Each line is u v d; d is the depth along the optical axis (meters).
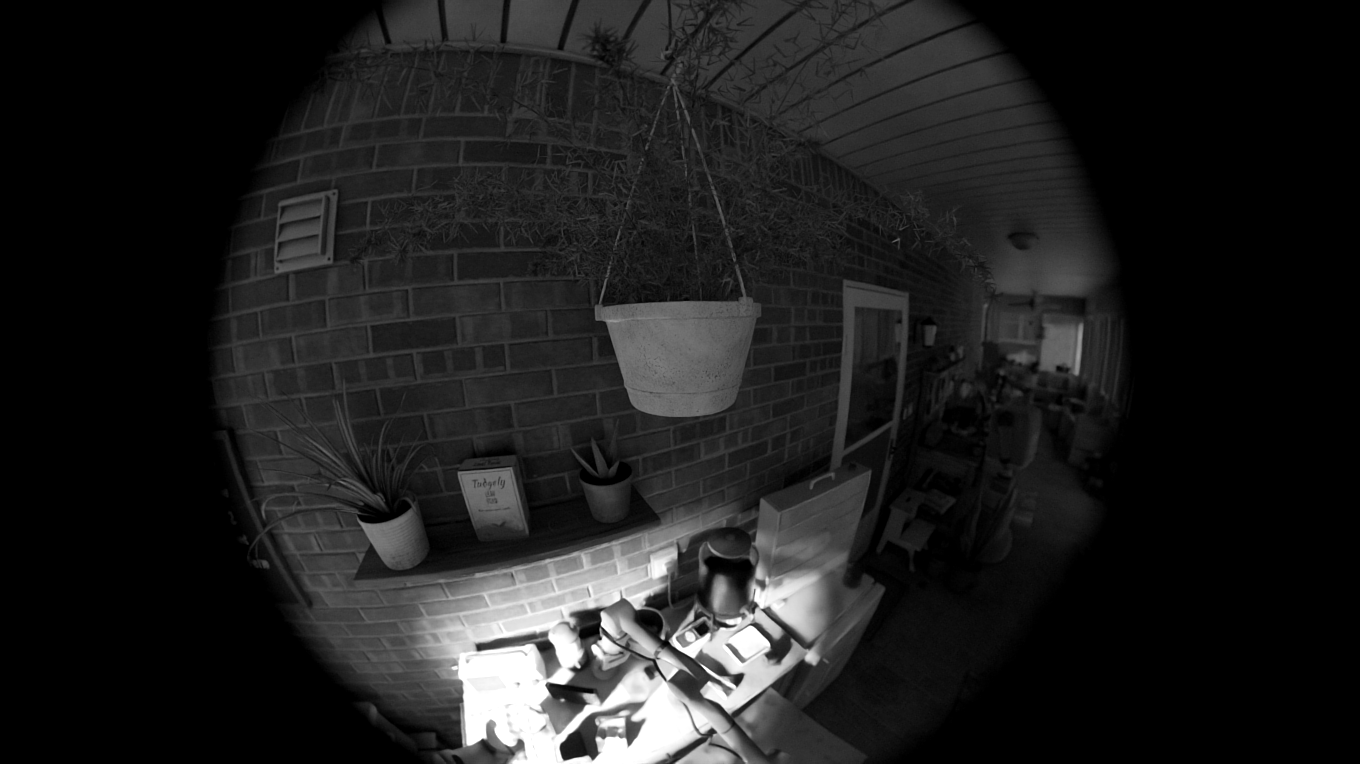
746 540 0.800
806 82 0.646
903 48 0.413
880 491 1.839
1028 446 1.275
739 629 0.826
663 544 0.904
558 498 0.720
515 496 0.555
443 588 0.573
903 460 2.013
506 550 0.524
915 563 1.692
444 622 0.568
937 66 0.418
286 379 0.360
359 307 0.444
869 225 1.303
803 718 0.464
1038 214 0.983
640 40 0.520
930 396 2.000
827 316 1.164
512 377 0.633
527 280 0.625
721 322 0.320
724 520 1.025
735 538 0.807
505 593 0.660
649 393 0.355
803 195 1.025
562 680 0.620
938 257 2.031
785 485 1.174
